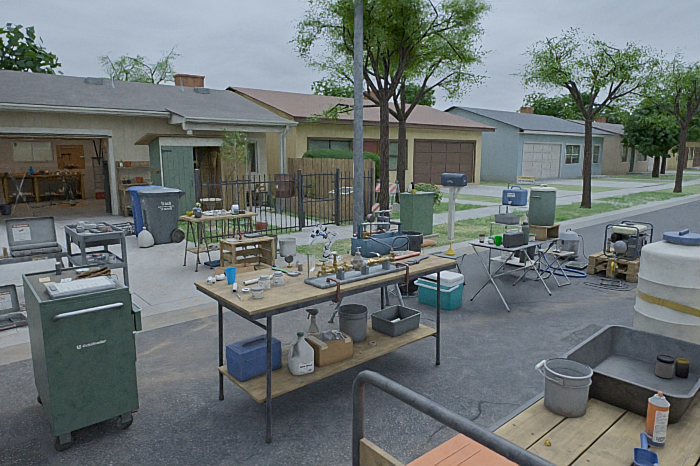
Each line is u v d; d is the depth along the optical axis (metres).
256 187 14.856
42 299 2.581
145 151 12.769
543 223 5.370
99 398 2.735
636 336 2.499
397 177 14.835
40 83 12.420
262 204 15.180
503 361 3.845
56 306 2.530
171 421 2.986
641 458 1.668
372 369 3.702
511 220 6.252
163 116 12.530
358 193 7.378
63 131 11.441
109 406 2.778
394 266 3.479
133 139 12.531
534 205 5.392
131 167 12.398
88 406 2.701
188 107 13.484
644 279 2.585
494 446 0.946
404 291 5.579
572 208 13.693
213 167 12.032
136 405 2.882
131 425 2.942
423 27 7.667
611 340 2.547
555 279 6.003
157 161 10.999
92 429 2.899
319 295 2.810
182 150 11.125
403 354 3.976
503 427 1.873
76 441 2.779
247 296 2.768
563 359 2.080
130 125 12.438
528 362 3.827
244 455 2.652
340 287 2.953
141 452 2.678
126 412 2.848
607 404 2.043
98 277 2.903
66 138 11.960
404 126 14.576
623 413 1.980
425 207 9.243
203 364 3.786
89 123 11.807
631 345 2.512
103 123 12.013
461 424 1.010
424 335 3.697
